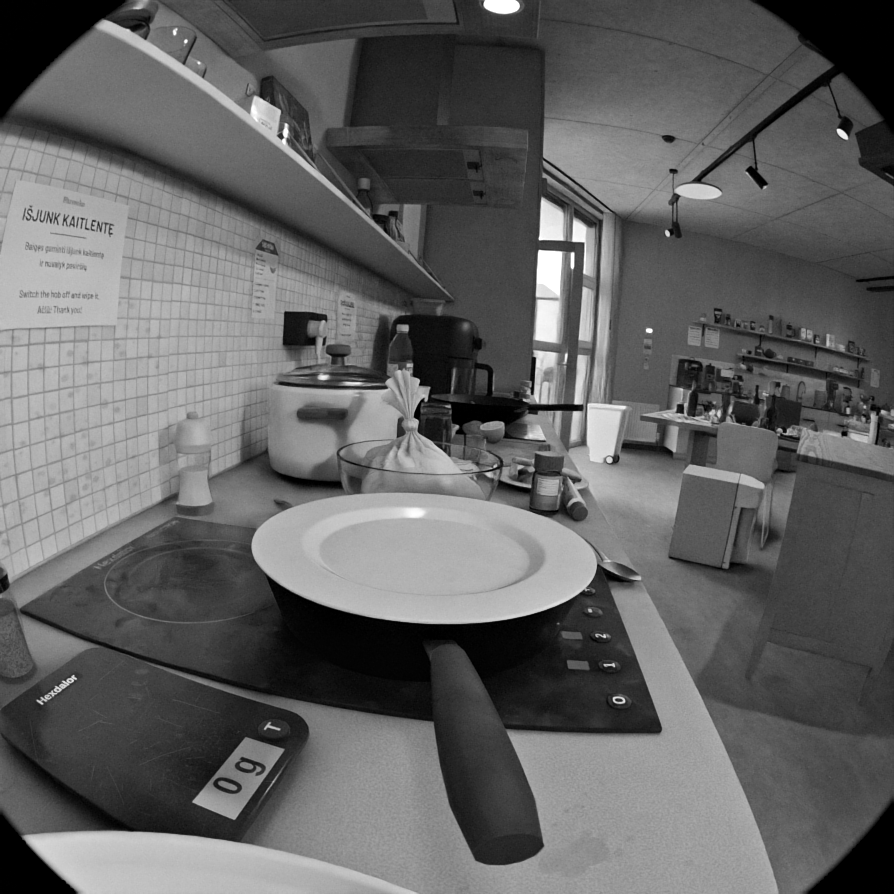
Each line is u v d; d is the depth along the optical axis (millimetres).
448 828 230
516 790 154
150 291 609
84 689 263
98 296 504
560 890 186
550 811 242
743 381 6607
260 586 474
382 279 1900
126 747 226
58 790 188
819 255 5614
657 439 6848
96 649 309
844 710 1467
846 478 1509
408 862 205
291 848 204
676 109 2915
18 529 414
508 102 2514
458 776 165
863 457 1703
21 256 363
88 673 280
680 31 1863
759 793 1164
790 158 3076
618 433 5724
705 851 197
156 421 669
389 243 1210
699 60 2127
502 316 2778
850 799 978
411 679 348
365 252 1352
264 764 240
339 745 288
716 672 1869
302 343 1079
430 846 216
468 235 2706
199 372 771
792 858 840
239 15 500
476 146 1117
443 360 1841
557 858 208
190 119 426
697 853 197
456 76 2504
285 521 468
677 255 6382
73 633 343
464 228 2700
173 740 243
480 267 2736
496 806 144
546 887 189
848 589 1521
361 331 1697
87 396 519
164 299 646
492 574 414
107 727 237
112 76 281
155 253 603
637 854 204
